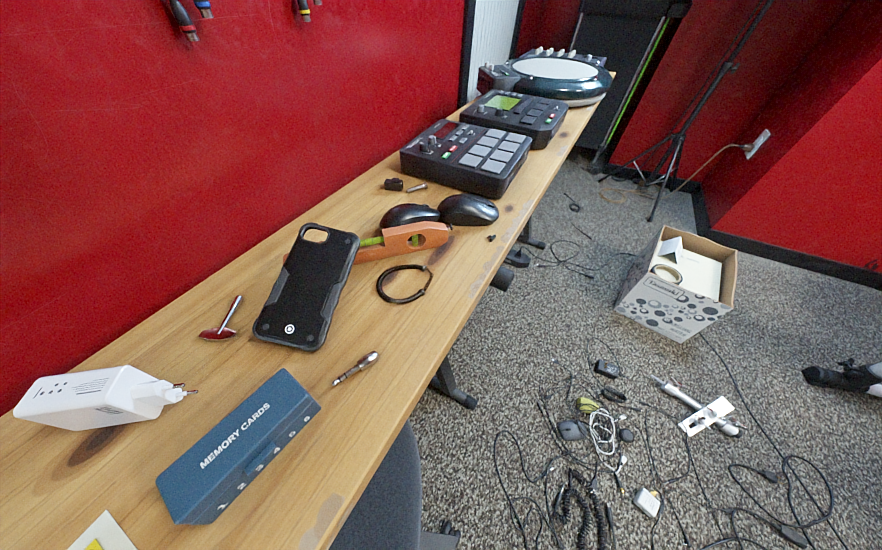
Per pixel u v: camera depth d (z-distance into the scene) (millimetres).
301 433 256
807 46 1181
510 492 762
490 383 958
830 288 1220
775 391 934
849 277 1236
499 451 826
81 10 285
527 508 740
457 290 364
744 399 918
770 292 1208
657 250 1110
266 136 500
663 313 1018
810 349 1032
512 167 487
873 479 776
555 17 1776
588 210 1606
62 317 352
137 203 377
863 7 1003
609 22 1357
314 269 335
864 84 904
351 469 237
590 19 1380
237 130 454
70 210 326
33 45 268
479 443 840
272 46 456
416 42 779
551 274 1284
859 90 916
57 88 289
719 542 690
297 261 336
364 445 249
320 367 297
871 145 977
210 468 204
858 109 941
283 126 522
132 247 389
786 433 852
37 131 287
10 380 332
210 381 288
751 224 1287
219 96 416
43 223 312
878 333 1074
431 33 826
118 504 223
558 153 615
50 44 276
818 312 1139
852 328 1089
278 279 325
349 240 357
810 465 798
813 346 1040
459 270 387
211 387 284
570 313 1143
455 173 499
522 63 891
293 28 475
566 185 1782
